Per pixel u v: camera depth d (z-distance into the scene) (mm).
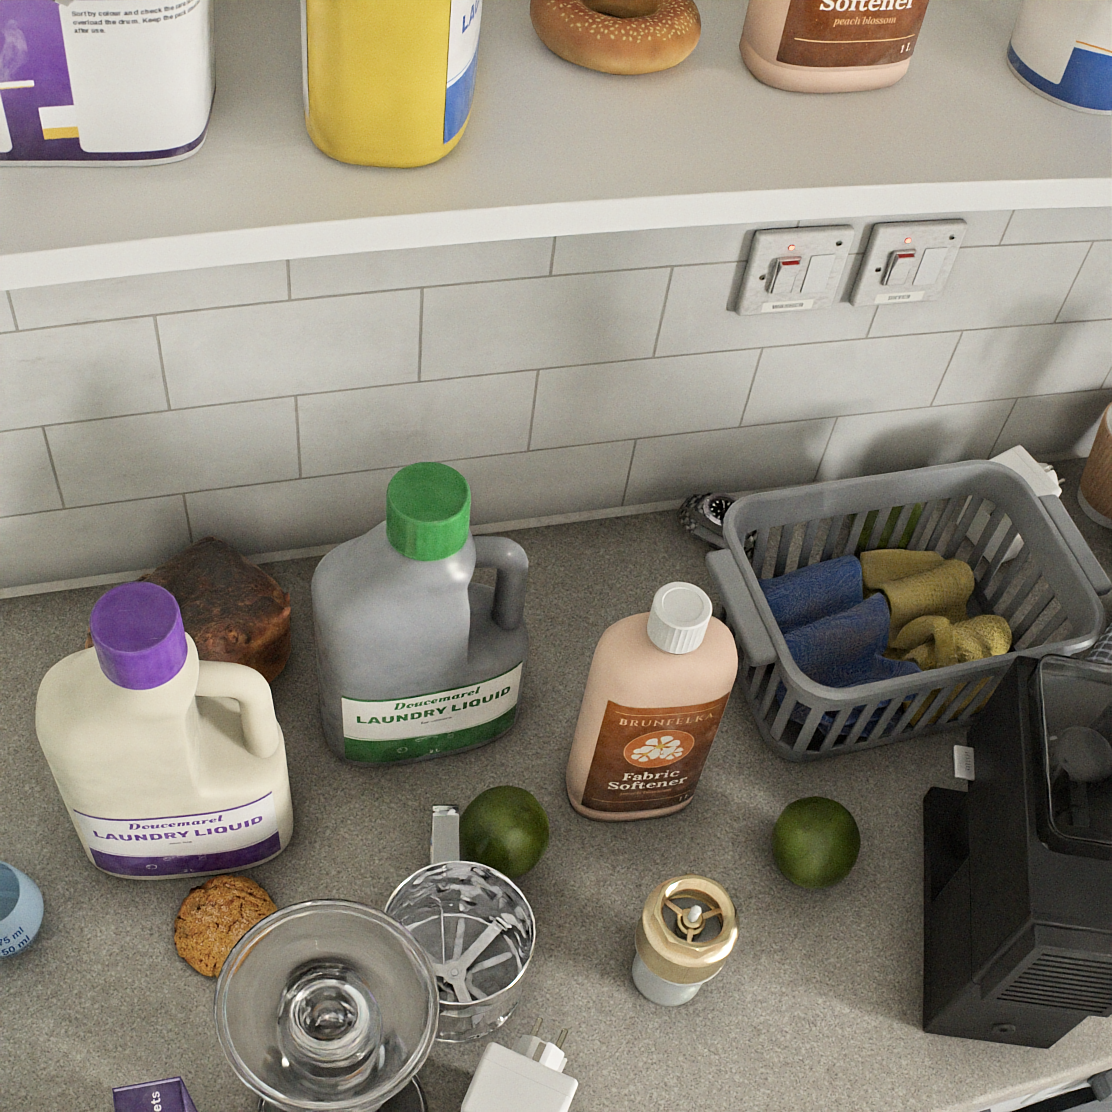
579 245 1019
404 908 978
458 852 967
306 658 1157
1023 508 1186
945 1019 982
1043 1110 1521
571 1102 952
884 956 1047
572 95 755
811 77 769
